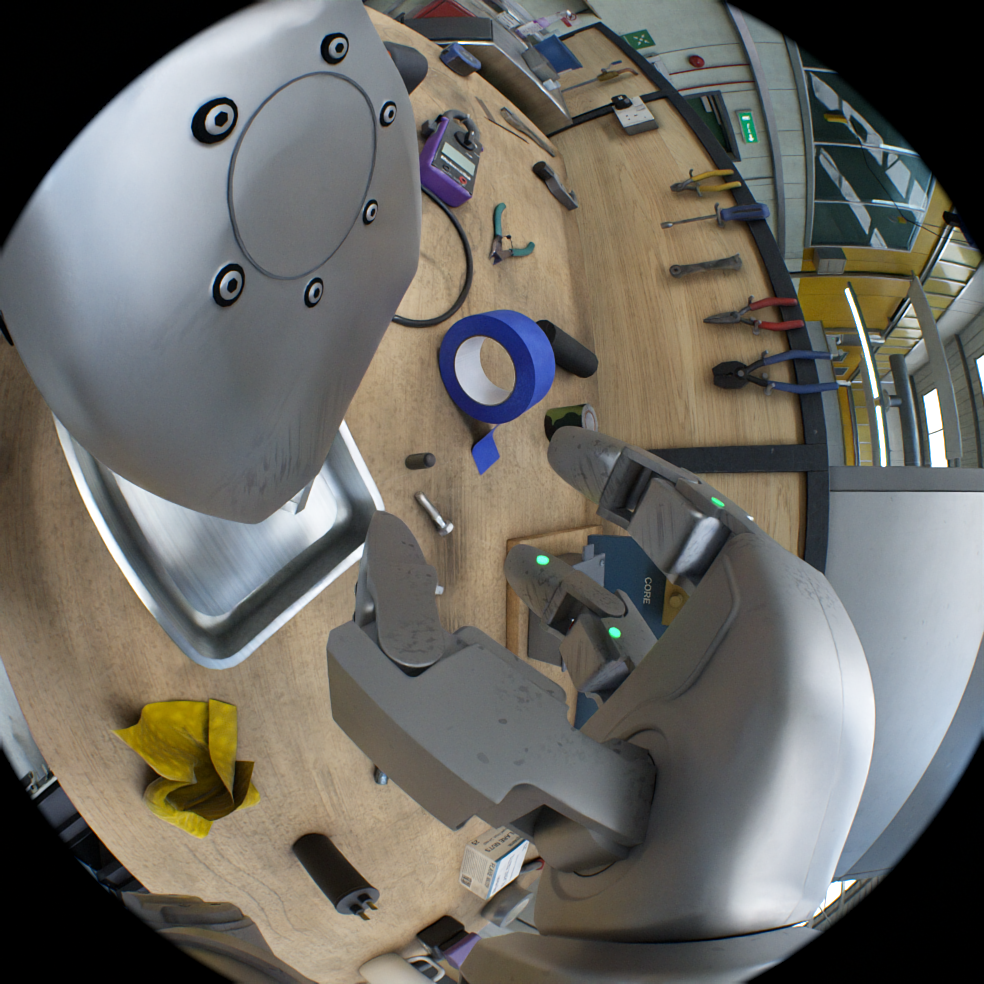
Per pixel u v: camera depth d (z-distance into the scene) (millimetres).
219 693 140
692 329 474
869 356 2033
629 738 55
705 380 469
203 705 130
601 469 114
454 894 270
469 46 255
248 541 166
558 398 439
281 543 182
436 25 225
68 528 78
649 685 63
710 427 470
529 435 386
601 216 557
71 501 80
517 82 369
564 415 393
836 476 338
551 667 397
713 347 454
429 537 276
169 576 126
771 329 368
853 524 315
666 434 519
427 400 273
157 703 106
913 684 178
